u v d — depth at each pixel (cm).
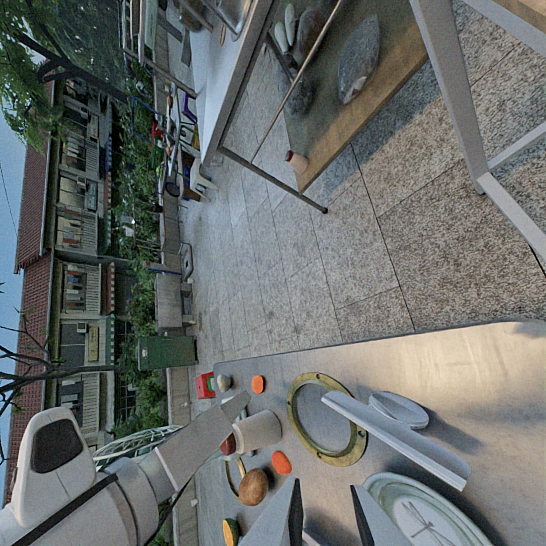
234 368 48.4
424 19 25.4
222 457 40.1
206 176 248.8
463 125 38.7
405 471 18.4
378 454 20.4
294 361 30.7
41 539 8.9
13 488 12.0
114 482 12.9
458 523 14.8
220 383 47.4
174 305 310.7
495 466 13.8
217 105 55.9
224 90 51.8
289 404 31.5
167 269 354.5
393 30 57.3
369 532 6.1
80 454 12.3
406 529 17.7
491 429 14.0
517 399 13.0
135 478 13.5
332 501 25.1
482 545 13.5
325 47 76.9
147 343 270.9
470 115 37.3
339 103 72.1
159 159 345.6
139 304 307.9
